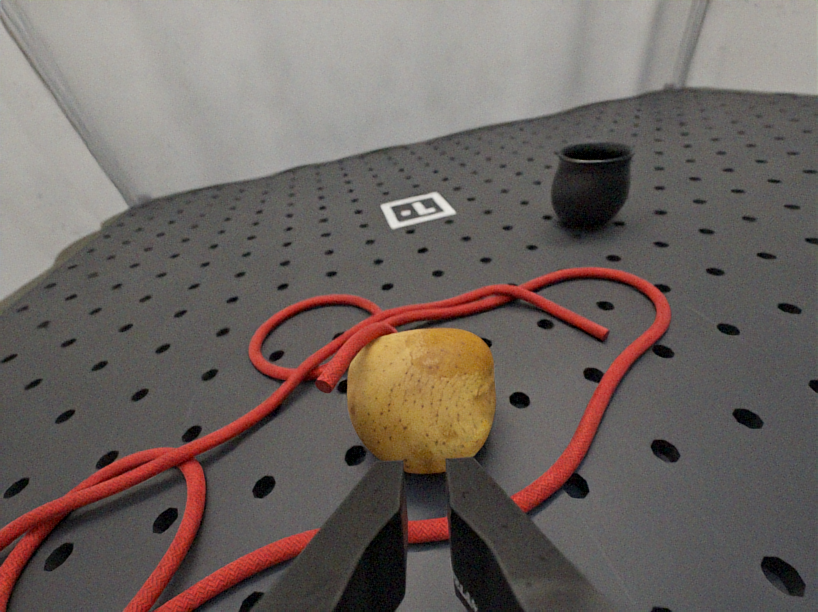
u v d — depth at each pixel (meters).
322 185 0.626
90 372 0.284
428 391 0.154
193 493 0.178
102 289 0.407
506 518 0.079
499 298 0.274
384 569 0.080
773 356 0.205
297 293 0.338
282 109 0.706
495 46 0.751
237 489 0.186
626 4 0.769
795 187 0.369
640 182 0.437
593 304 0.265
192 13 0.580
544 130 0.721
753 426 0.182
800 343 0.210
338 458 0.192
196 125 0.677
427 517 0.162
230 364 0.268
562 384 0.210
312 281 0.353
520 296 0.268
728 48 0.776
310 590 0.064
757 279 0.261
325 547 0.074
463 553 0.082
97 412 0.246
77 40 0.570
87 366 0.291
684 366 0.208
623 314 0.251
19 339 0.342
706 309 0.244
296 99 0.695
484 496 0.087
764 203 0.351
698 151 0.496
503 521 0.078
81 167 0.609
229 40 0.615
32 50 0.539
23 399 0.269
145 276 0.419
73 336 0.333
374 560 0.077
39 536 0.175
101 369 0.285
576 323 0.243
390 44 0.685
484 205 0.448
